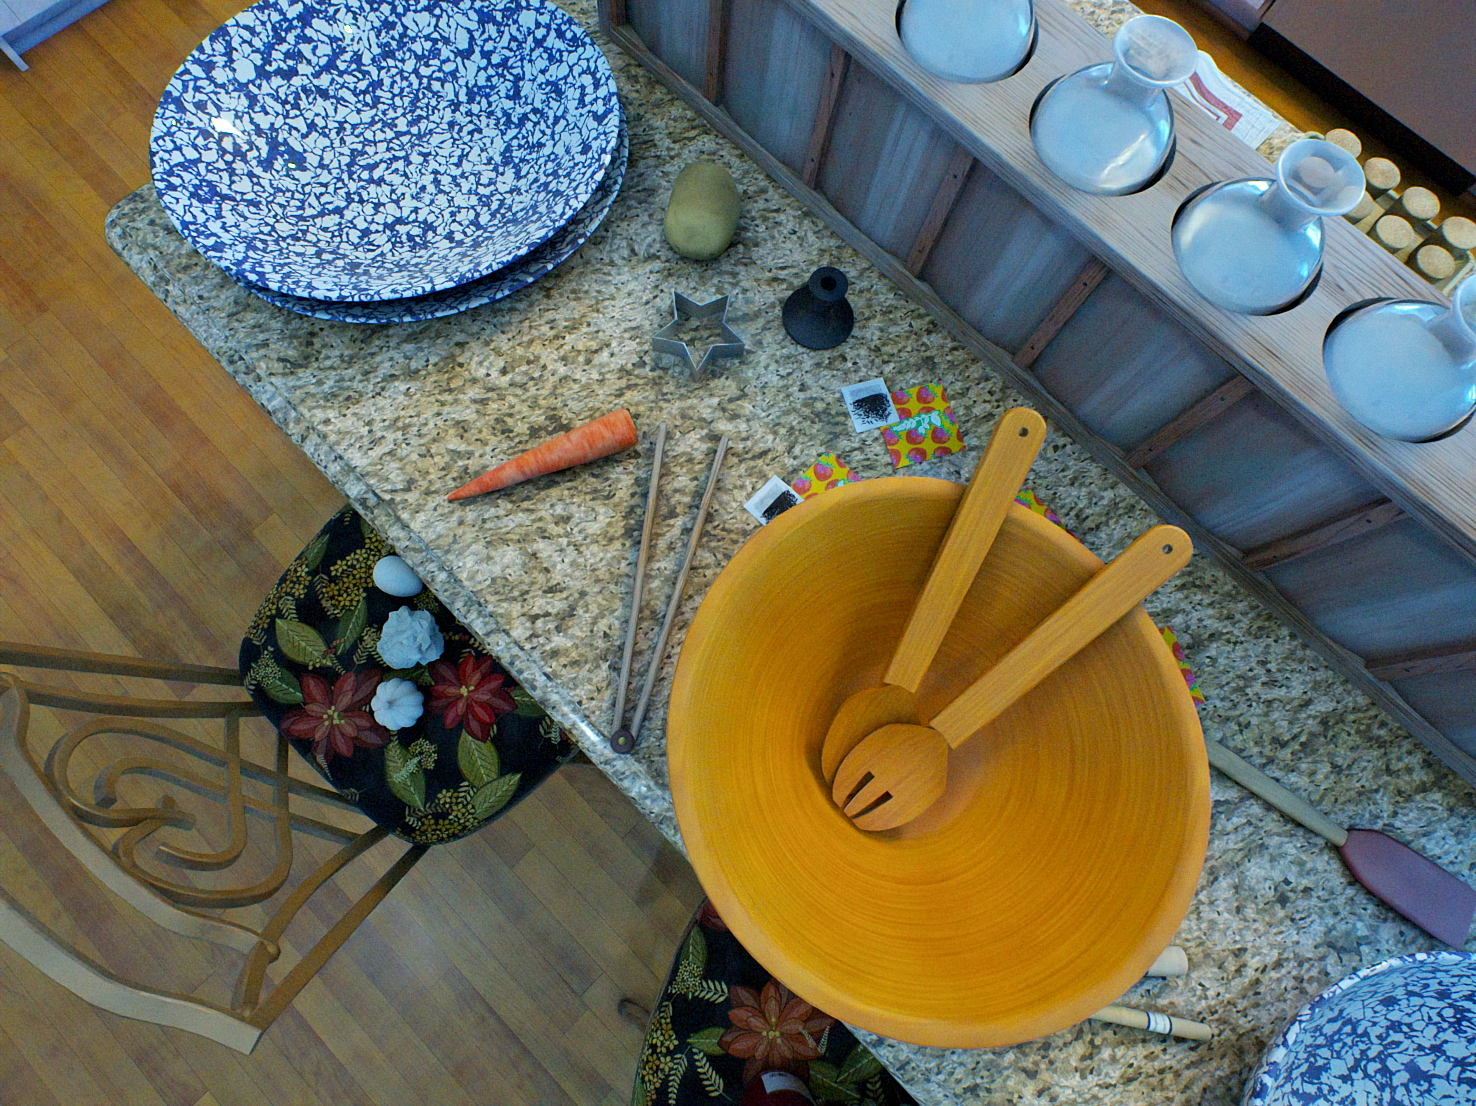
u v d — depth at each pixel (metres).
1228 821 0.677
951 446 0.749
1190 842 0.540
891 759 0.637
